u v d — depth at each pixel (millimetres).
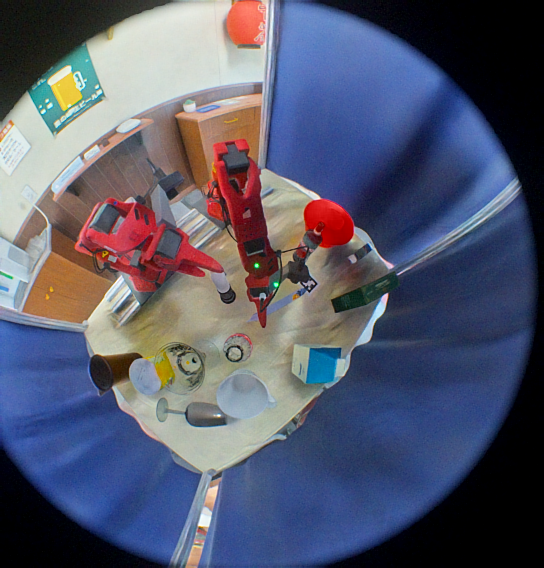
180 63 332
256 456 277
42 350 182
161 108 605
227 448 296
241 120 843
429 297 223
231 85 685
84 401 208
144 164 909
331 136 285
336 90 159
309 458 191
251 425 318
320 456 181
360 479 79
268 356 366
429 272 247
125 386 335
